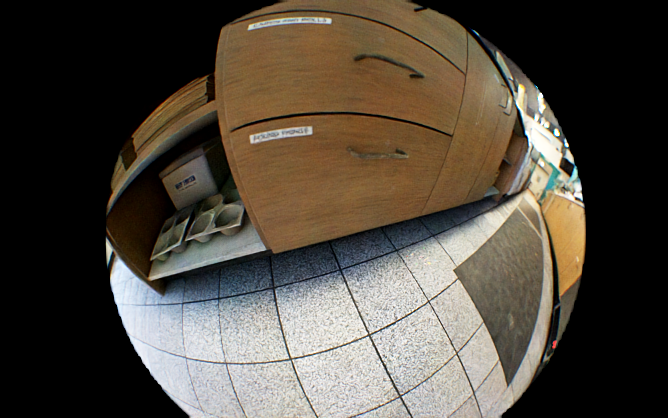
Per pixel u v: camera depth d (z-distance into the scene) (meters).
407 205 0.389
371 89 0.146
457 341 0.269
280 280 0.390
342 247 0.484
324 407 0.167
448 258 0.472
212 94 0.106
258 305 0.330
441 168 0.327
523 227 0.721
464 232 0.577
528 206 1.341
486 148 0.319
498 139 0.297
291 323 0.313
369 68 0.117
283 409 0.144
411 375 0.224
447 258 0.472
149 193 0.194
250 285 0.365
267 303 0.339
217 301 0.307
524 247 0.535
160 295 0.215
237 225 0.301
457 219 0.639
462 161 0.332
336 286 0.394
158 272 0.195
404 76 0.131
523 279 0.368
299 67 0.096
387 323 0.328
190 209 0.351
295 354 0.260
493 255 0.483
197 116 0.088
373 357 0.267
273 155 0.179
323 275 0.414
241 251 0.307
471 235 0.567
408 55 0.096
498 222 0.688
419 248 0.498
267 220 0.257
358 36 0.067
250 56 0.054
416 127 0.216
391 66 0.116
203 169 0.366
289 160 0.195
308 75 0.109
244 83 0.083
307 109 0.148
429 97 0.167
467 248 0.509
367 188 0.294
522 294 0.314
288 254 0.451
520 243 0.561
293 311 0.335
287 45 0.061
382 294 0.383
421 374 0.222
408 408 0.153
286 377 0.214
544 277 0.333
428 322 0.323
